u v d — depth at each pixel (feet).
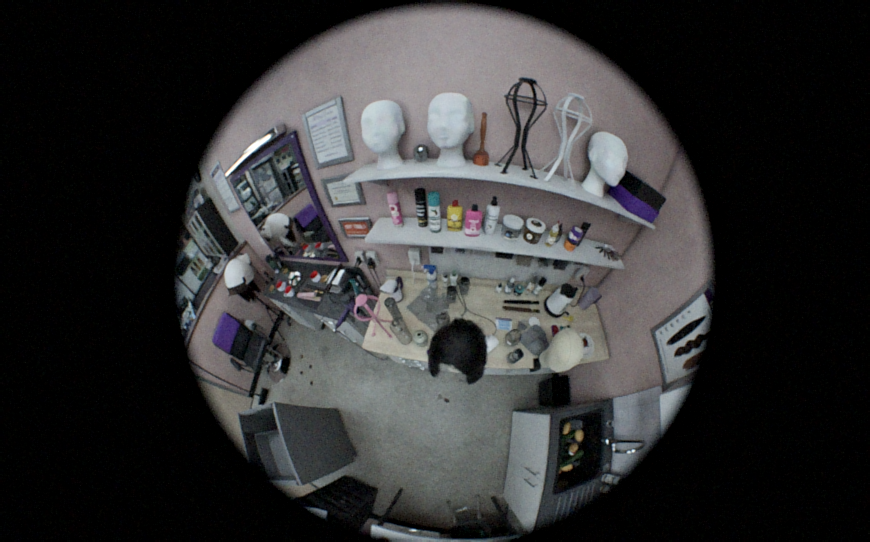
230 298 3.361
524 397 4.610
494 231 2.608
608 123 1.087
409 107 1.564
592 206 2.165
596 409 2.030
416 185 2.500
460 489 2.636
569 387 3.813
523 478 1.851
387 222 2.912
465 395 4.831
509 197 2.445
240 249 3.781
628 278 2.493
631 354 2.017
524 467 2.213
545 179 1.675
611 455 1.167
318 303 3.913
